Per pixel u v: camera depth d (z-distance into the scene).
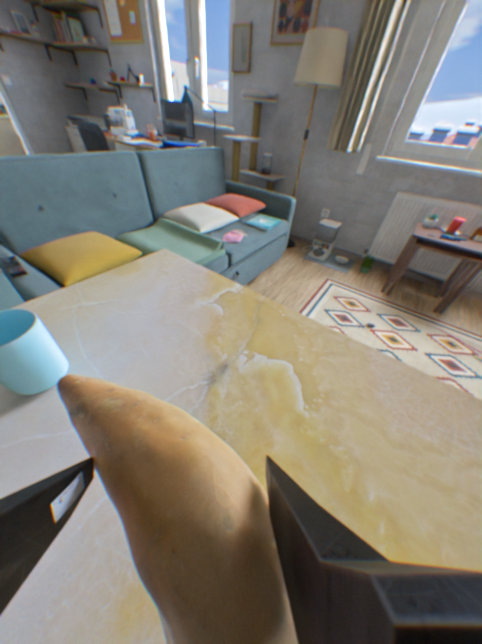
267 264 2.131
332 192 2.376
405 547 0.230
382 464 0.284
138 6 2.511
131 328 0.418
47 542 0.083
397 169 2.006
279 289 2.022
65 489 0.090
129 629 0.183
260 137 2.492
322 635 0.052
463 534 0.242
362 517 0.245
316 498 0.253
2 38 2.816
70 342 0.384
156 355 0.378
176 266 0.591
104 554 0.211
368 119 1.834
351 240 2.513
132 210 1.608
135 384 0.337
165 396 0.327
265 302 0.508
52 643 0.176
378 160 2.008
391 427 0.320
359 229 2.413
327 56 1.644
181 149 1.777
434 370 1.470
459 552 0.231
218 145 2.806
